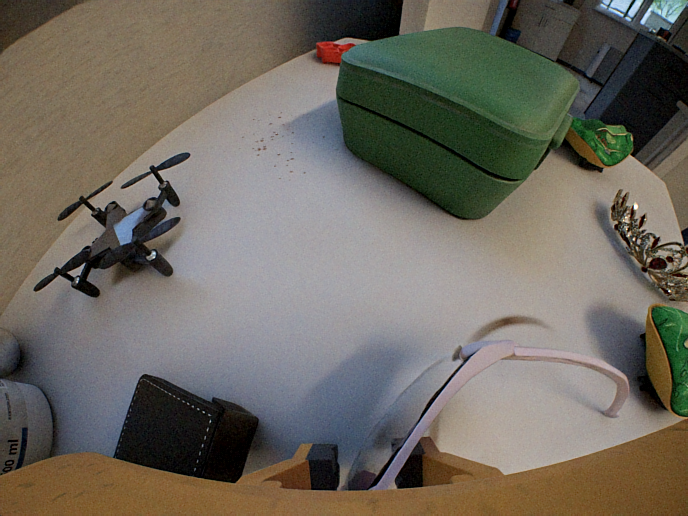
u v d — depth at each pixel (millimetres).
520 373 105
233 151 185
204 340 129
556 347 106
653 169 412
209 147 192
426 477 66
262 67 380
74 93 195
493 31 1851
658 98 616
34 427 103
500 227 136
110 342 135
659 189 138
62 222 281
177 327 134
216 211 161
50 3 106
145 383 110
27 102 159
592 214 133
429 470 65
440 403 65
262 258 143
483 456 95
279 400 115
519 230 134
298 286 134
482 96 78
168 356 128
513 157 84
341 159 168
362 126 136
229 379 121
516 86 82
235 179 171
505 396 102
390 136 127
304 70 240
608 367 66
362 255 137
